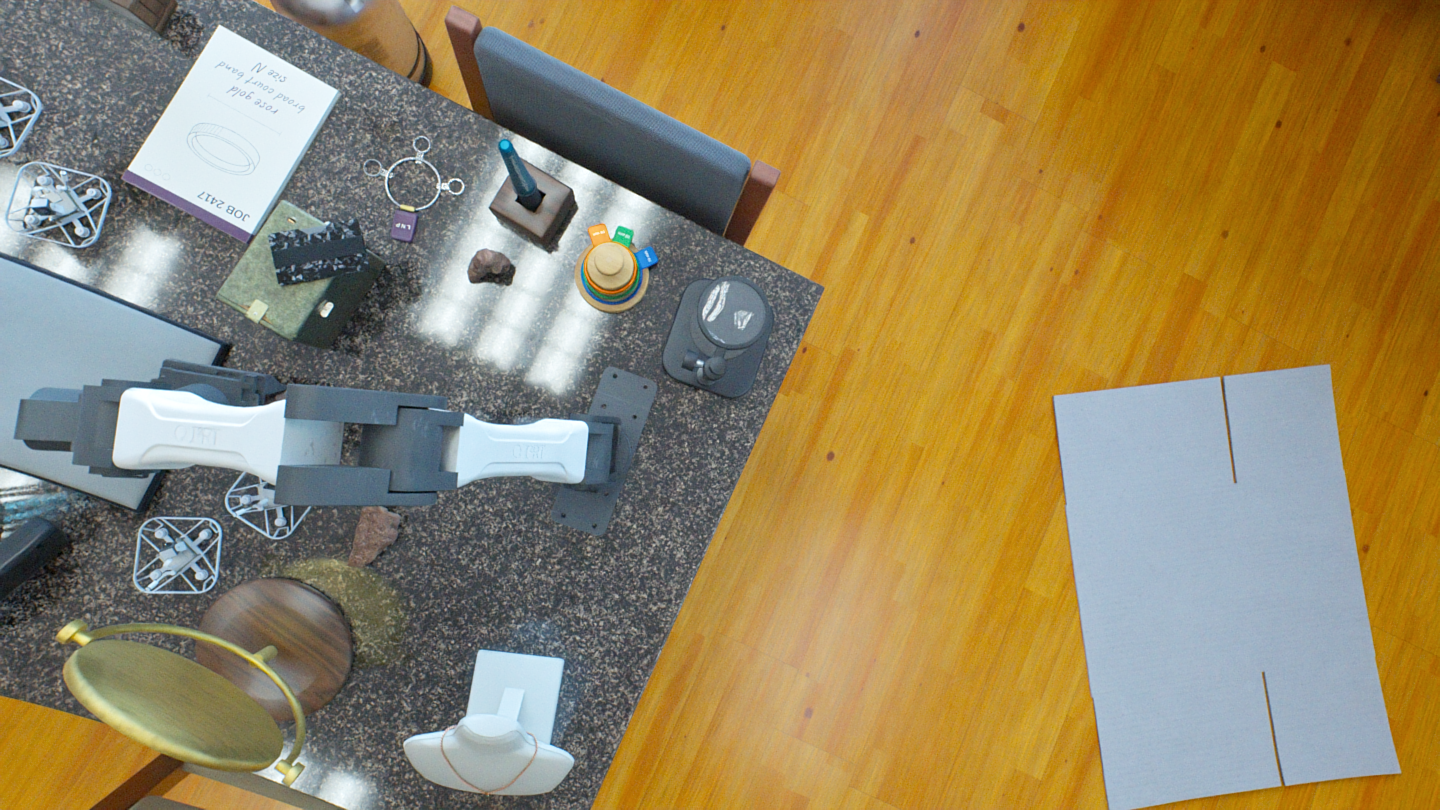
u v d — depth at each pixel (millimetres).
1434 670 2061
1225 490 2019
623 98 1063
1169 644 1981
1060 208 2014
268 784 1299
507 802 1080
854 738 1888
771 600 1881
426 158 1110
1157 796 1955
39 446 834
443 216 1108
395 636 1074
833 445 1917
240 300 963
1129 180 2038
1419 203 2125
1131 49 2057
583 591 1104
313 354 1080
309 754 1055
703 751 1846
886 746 1895
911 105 1983
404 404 730
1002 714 1931
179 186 1062
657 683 1842
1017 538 1958
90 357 1035
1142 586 1981
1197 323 2040
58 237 1054
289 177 1085
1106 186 2031
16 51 1061
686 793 1838
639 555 1115
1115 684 1960
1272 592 2019
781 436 1904
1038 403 1982
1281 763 1995
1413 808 2035
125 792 1199
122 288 1058
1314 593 2031
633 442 1112
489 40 1045
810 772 1872
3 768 1694
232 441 708
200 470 1057
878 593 1911
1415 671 2056
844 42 1971
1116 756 1950
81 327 1036
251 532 1061
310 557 1067
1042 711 1943
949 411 1955
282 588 1046
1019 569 1954
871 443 1928
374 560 1076
